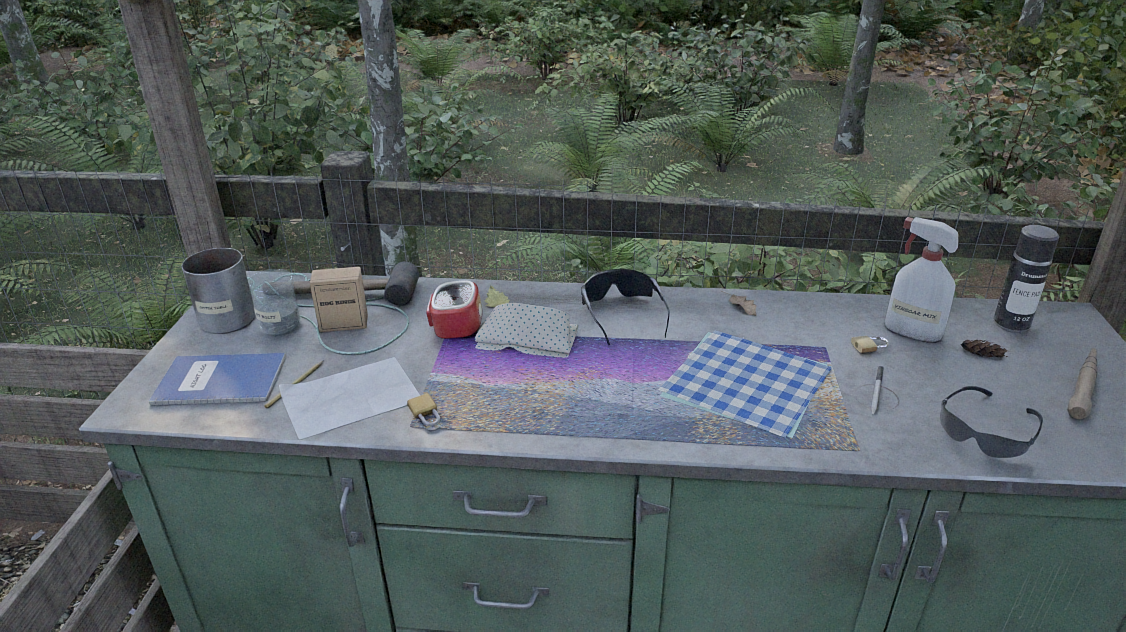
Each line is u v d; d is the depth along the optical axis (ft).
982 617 4.559
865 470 4.001
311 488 4.486
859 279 8.654
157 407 4.467
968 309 5.299
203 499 4.613
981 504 4.098
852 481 4.024
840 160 15.355
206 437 4.263
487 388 4.598
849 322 5.173
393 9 24.849
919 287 4.829
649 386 4.601
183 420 4.369
